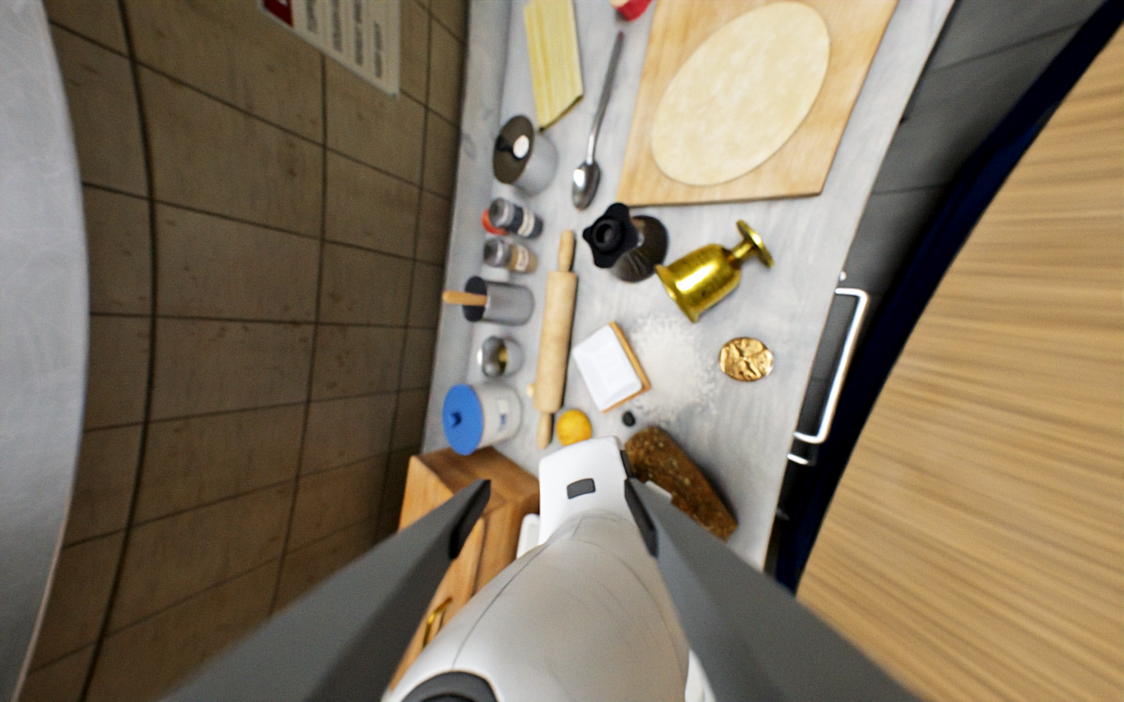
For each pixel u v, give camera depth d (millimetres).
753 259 414
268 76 498
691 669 458
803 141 374
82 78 416
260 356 544
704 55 440
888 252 1002
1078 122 403
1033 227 411
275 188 518
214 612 594
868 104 359
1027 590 417
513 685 84
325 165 554
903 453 460
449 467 638
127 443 481
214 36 465
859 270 1036
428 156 665
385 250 640
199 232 477
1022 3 919
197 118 463
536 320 662
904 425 459
